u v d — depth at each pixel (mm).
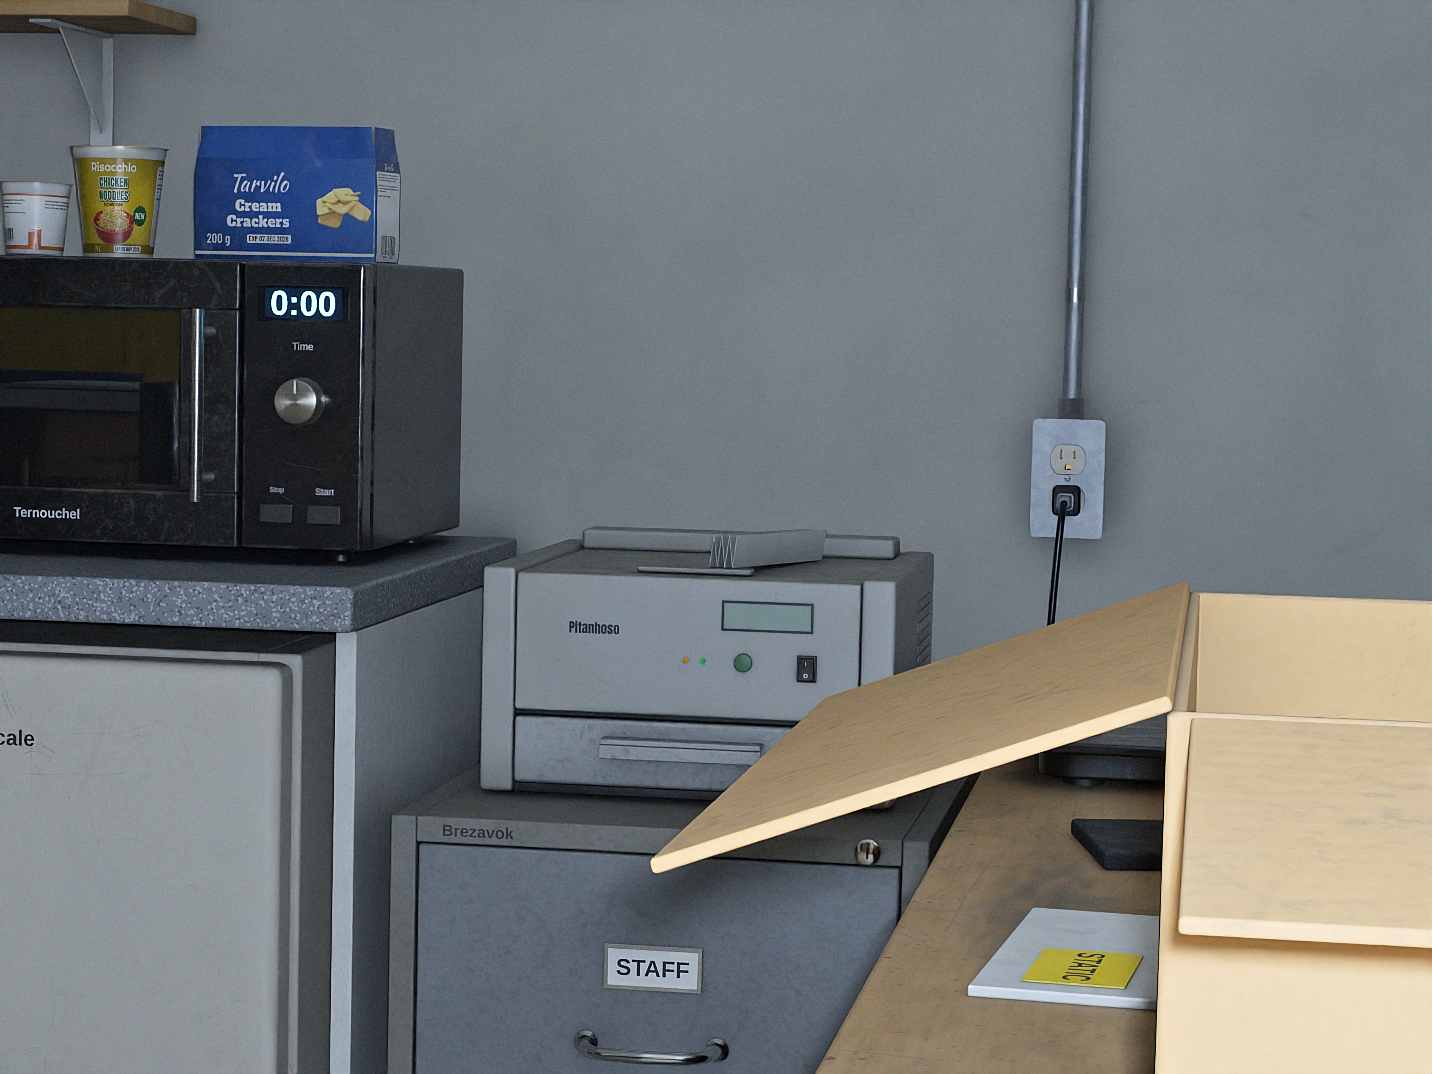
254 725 2615
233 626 2568
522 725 2678
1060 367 3041
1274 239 2999
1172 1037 661
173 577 2603
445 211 3130
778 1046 2538
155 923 2641
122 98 3176
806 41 3059
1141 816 1469
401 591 2702
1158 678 698
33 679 2644
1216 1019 660
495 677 2681
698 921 2542
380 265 2767
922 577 2840
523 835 2561
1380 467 2998
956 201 3046
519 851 2562
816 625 2632
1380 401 2994
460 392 3069
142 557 2796
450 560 2872
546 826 2557
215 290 2743
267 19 3146
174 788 2630
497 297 3128
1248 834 584
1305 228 2994
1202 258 3012
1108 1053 994
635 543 2928
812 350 3080
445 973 2580
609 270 3107
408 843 2577
